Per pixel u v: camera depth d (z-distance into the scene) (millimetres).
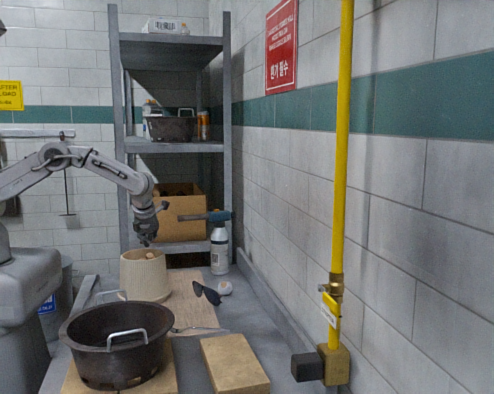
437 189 575
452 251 551
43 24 2345
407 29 632
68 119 2459
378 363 753
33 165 1091
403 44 643
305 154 1062
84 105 2465
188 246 1763
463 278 534
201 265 1984
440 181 569
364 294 793
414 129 625
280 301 1323
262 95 1434
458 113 535
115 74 1579
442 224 568
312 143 1014
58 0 2341
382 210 720
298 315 1162
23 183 1095
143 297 1350
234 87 1881
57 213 2536
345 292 871
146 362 906
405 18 635
